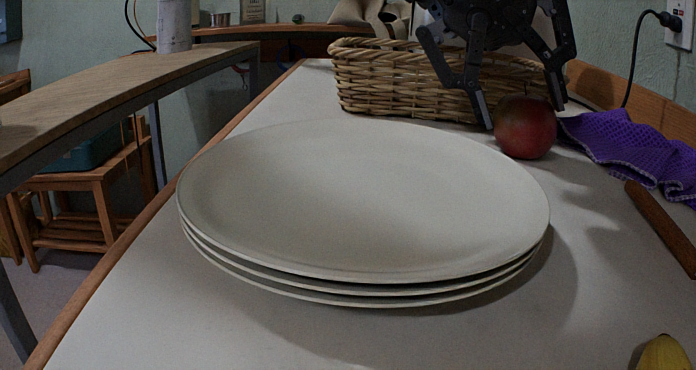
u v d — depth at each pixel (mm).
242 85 1562
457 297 158
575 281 202
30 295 1473
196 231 168
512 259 159
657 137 388
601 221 263
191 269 201
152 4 1371
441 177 258
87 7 1353
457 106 417
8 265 1638
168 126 1661
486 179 250
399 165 272
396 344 165
